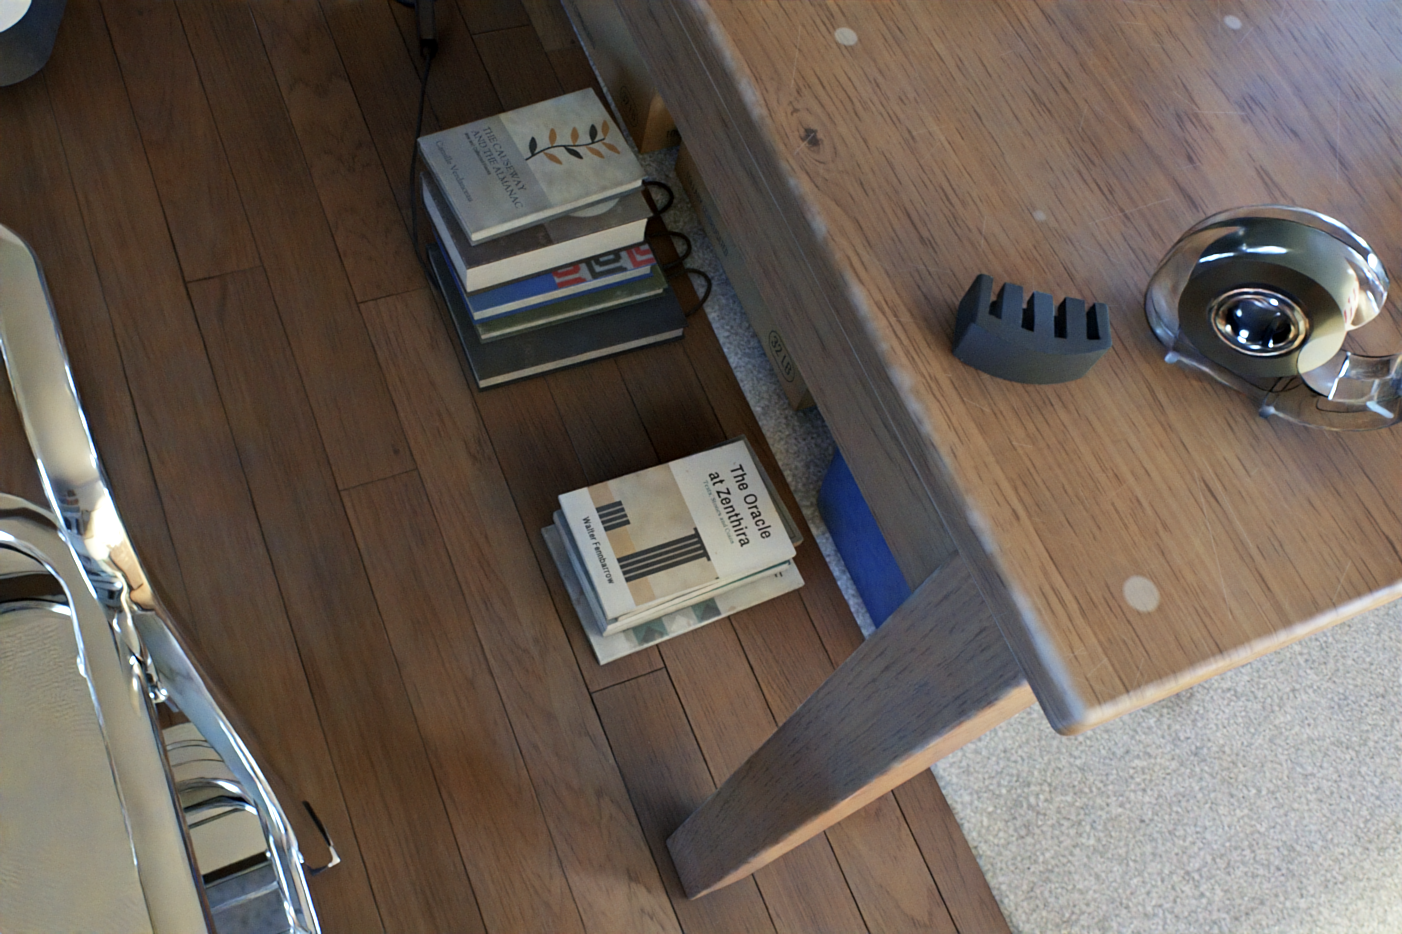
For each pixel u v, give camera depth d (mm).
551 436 1297
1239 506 433
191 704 520
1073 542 415
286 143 1400
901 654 542
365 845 1089
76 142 1352
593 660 1199
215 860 939
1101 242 476
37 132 1349
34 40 1298
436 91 1470
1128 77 519
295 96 1431
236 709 570
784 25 497
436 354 1315
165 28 1441
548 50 1529
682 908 1112
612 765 1158
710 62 499
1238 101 524
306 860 944
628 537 1170
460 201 1221
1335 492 443
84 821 479
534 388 1318
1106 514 422
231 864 940
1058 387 442
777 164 471
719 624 1237
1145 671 399
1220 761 1261
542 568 1231
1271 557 426
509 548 1234
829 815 729
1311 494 441
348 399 1274
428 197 1273
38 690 497
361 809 1102
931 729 537
